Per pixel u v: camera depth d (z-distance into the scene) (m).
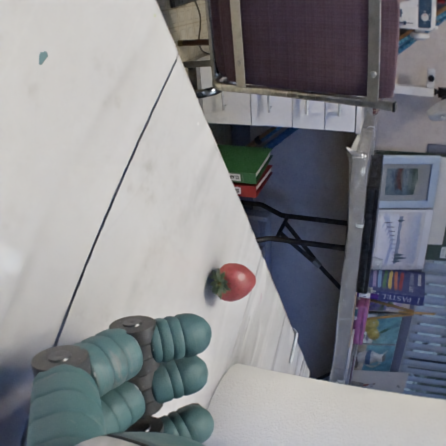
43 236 0.133
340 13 0.784
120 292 0.179
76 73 0.137
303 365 0.730
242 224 0.318
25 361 0.129
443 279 2.386
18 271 0.124
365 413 0.275
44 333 0.137
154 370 0.129
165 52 0.188
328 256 2.526
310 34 0.838
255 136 2.343
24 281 0.127
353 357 2.264
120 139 0.166
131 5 0.159
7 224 0.118
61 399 0.086
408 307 2.464
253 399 0.296
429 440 0.249
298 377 0.325
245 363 0.375
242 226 0.319
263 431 0.277
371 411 0.276
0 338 0.118
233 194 0.293
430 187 2.043
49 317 0.139
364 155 1.502
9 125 0.114
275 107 1.712
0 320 0.118
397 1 0.716
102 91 0.151
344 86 0.855
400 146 2.086
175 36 1.668
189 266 0.241
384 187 2.085
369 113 1.754
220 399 0.298
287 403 0.290
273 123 1.746
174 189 0.213
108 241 0.167
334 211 2.381
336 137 2.186
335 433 0.267
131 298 0.187
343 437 0.264
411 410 0.274
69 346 0.114
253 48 0.922
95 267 0.161
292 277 2.685
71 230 0.145
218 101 1.785
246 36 0.916
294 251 2.593
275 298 0.451
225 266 0.266
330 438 0.265
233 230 0.302
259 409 0.288
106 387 0.112
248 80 0.968
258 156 1.981
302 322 2.824
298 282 2.687
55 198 0.136
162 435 0.063
